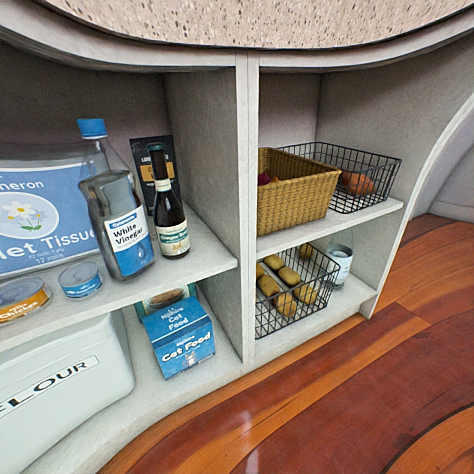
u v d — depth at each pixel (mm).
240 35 284
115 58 257
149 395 596
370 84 704
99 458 628
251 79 331
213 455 631
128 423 552
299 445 642
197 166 563
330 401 720
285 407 710
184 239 485
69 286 388
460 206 1623
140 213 416
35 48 278
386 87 672
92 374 505
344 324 958
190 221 642
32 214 432
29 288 389
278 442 645
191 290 790
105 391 550
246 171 394
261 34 295
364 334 912
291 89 807
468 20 466
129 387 589
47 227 451
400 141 670
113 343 497
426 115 616
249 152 381
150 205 654
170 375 624
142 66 280
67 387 490
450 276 1177
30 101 546
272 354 823
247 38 289
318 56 361
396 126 670
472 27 478
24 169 402
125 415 564
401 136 665
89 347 464
